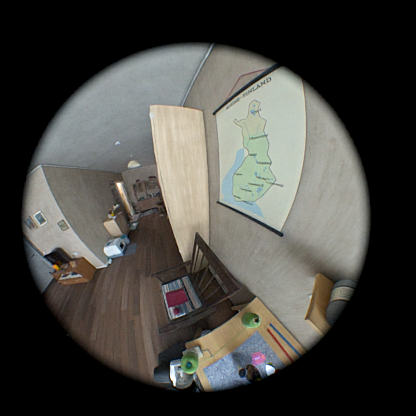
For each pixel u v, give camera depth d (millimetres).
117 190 2647
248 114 168
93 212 1266
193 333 477
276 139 146
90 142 456
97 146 627
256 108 129
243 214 407
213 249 957
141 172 3578
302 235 160
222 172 469
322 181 77
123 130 633
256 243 377
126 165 2323
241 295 572
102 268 1159
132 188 3473
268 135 161
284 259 229
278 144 150
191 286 748
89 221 1097
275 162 189
